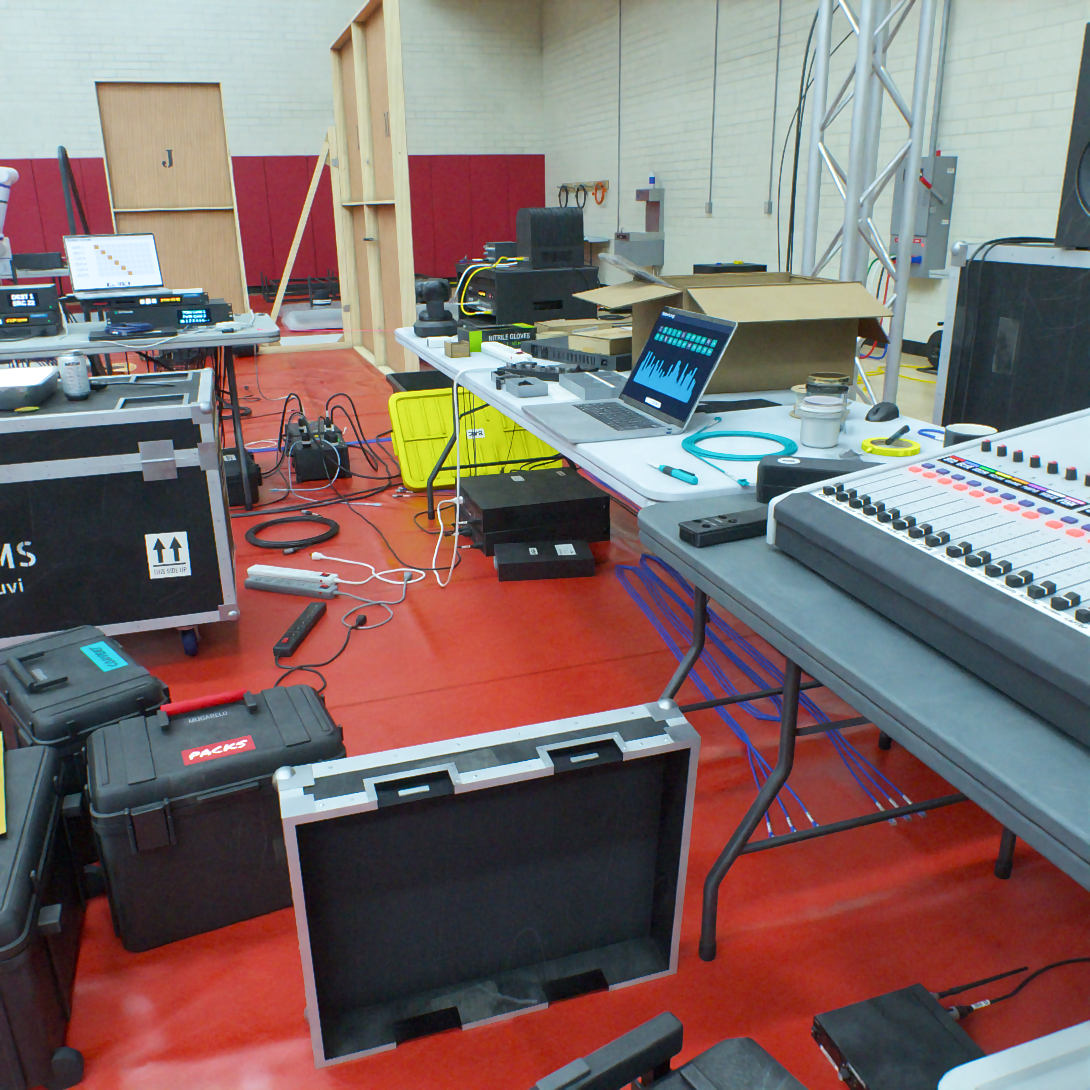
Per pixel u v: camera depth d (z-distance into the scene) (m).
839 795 2.005
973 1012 1.459
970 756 0.814
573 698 2.421
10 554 2.343
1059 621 0.866
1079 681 0.791
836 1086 1.341
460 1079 1.365
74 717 1.737
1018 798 0.764
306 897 1.348
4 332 3.803
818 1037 1.399
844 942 1.606
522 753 1.319
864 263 3.625
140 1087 1.358
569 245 3.334
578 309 3.364
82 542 2.387
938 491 1.199
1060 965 1.544
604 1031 1.442
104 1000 1.511
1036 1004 1.470
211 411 2.380
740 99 9.541
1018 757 0.806
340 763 1.292
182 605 2.514
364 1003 1.466
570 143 13.913
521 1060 1.395
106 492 2.366
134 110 9.446
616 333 2.779
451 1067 1.385
